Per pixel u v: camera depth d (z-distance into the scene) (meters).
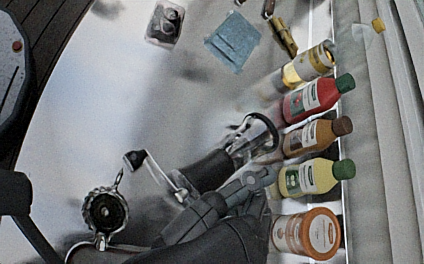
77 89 0.237
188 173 0.296
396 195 0.456
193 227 0.138
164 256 0.110
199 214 0.150
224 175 0.344
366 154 0.572
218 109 0.447
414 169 0.430
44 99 0.187
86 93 0.248
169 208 0.299
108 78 0.286
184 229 0.134
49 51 0.618
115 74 0.298
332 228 0.428
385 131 0.533
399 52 0.625
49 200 0.155
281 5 0.752
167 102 0.364
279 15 0.725
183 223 0.137
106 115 0.268
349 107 0.674
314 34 0.810
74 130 0.218
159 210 0.285
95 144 0.240
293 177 0.471
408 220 0.419
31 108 0.463
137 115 0.312
